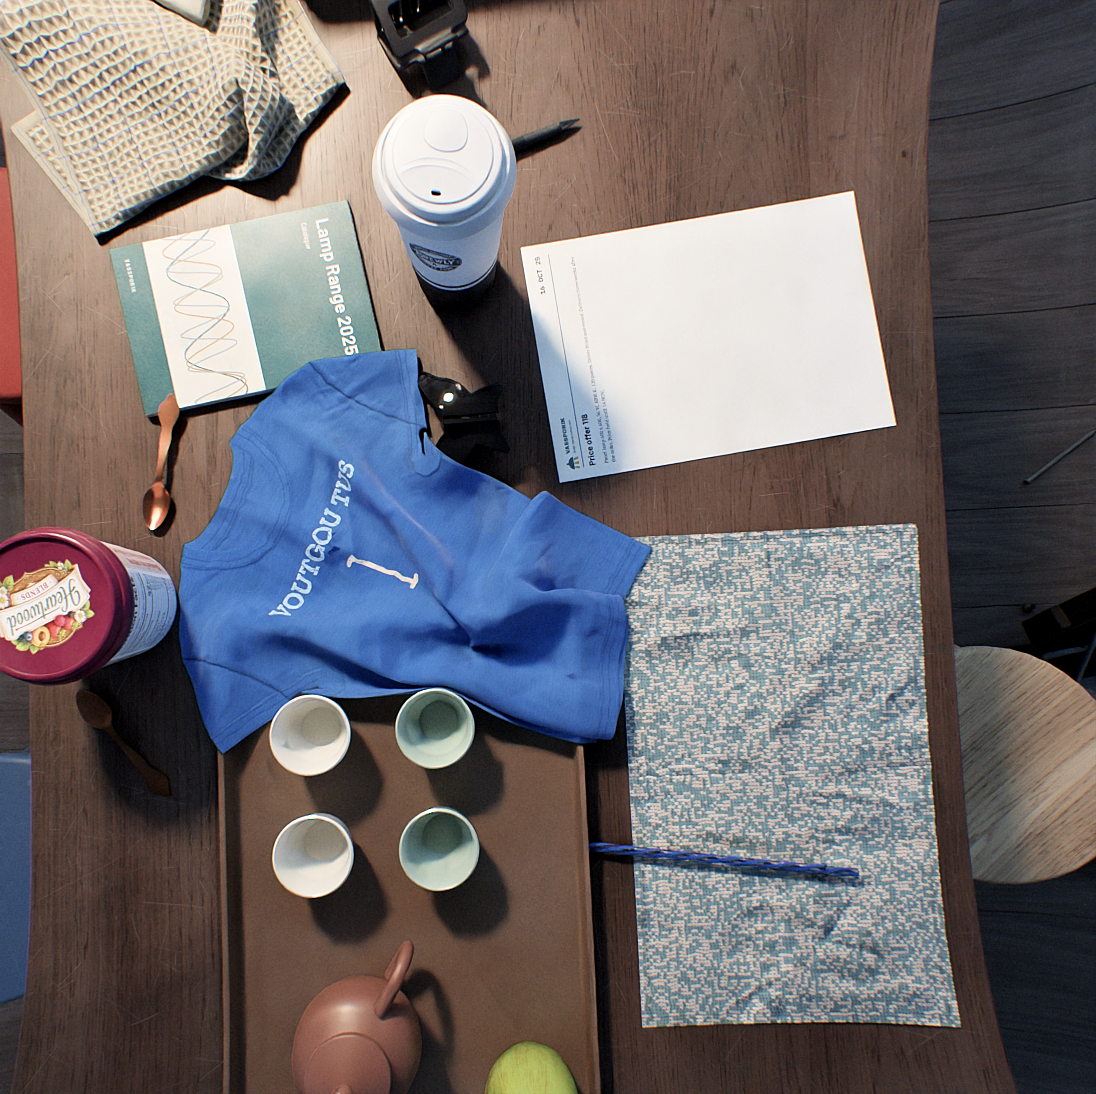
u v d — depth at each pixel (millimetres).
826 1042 621
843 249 644
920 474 638
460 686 598
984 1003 623
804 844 626
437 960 619
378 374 633
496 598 589
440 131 472
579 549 632
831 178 647
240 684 614
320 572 631
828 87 650
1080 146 1403
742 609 633
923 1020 621
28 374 640
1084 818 917
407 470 632
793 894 624
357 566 630
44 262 643
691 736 629
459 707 608
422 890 621
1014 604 1374
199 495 637
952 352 1391
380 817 623
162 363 632
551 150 648
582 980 618
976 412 1390
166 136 631
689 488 637
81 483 637
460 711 611
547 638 619
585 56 651
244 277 635
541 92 649
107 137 639
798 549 635
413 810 623
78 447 638
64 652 521
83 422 639
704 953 622
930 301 644
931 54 651
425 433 617
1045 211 1400
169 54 615
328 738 619
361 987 574
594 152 648
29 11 620
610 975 623
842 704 630
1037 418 1386
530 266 643
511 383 640
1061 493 1381
